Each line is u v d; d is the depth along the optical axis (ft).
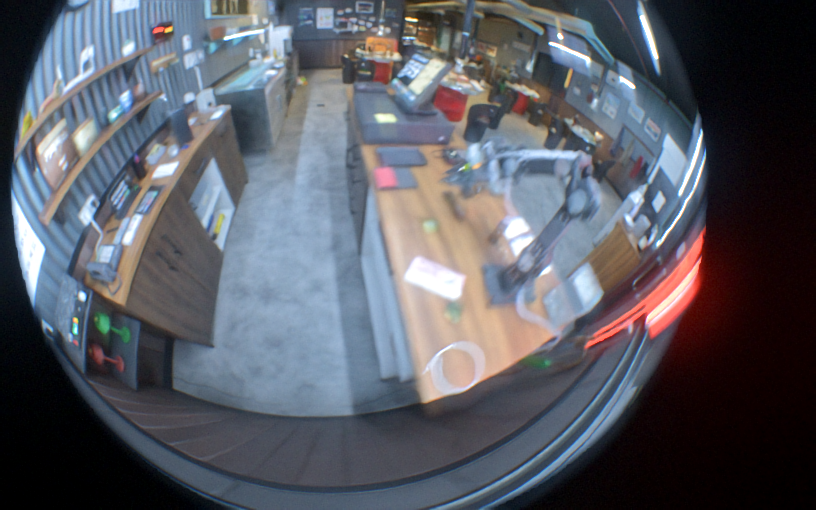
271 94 6.833
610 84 6.993
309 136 9.116
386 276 3.082
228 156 5.064
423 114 3.254
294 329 3.665
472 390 2.233
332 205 6.273
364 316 4.008
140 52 1.753
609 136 8.423
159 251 2.080
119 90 1.861
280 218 5.779
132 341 1.261
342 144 8.744
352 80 15.166
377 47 17.249
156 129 3.241
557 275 4.459
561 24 5.453
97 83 1.235
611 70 6.372
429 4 18.331
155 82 2.908
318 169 7.460
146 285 1.730
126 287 1.300
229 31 5.192
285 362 3.111
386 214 2.170
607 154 8.894
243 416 1.723
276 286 4.332
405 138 3.113
